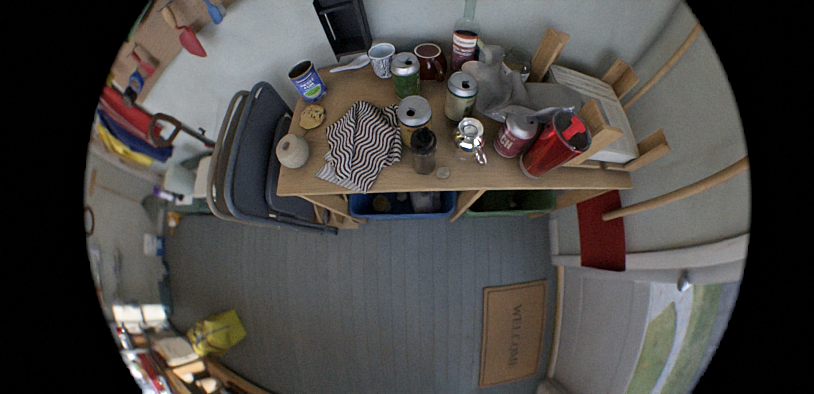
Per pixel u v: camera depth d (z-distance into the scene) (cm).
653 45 19.8
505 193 123.9
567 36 31.0
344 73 52.9
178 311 105.6
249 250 122.0
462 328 107.2
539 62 40.3
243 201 43.6
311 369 101.4
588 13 26.3
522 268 113.4
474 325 107.3
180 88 35.6
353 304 112.8
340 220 118.3
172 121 32.1
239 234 125.0
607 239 61.2
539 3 30.3
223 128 40.2
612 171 43.0
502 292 110.1
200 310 108.7
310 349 105.4
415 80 41.6
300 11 32.8
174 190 67.2
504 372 96.8
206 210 92.4
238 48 36.0
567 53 44.5
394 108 45.7
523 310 106.4
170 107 40.5
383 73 48.3
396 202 125.3
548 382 86.8
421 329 108.2
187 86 37.4
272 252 121.3
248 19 27.9
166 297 99.3
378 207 124.6
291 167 43.9
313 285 115.8
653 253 36.9
